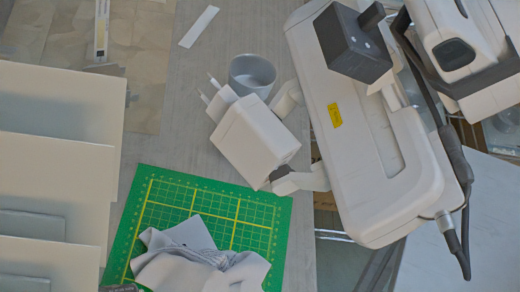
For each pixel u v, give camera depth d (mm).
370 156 531
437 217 503
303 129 961
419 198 502
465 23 487
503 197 1079
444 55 484
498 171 1112
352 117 550
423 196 502
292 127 960
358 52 482
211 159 901
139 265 768
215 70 1004
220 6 1094
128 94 913
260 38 1063
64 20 1013
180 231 820
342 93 563
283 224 854
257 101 584
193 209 845
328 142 551
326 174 551
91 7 1041
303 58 593
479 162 1117
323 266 1935
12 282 663
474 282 972
